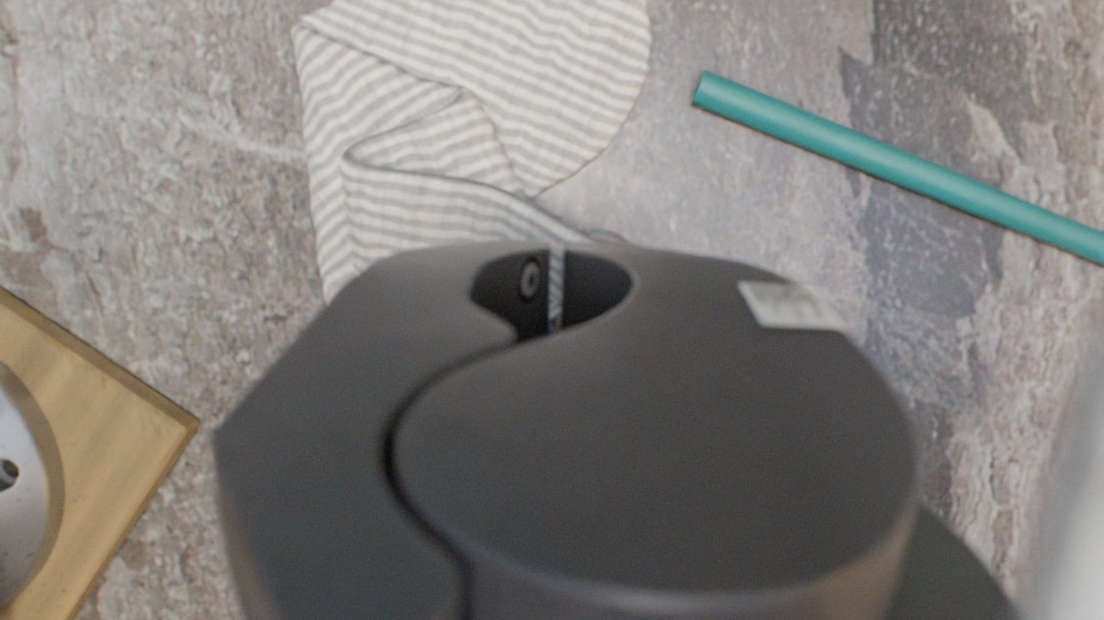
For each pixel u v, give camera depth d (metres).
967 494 0.267
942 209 0.254
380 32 0.248
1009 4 0.244
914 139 0.251
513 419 0.070
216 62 0.255
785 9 0.247
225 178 0.260
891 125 0.251
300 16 0.246
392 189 0.222
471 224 0.224
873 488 0.061
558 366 0.080
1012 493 0.267
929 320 0.259
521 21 0.246
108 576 0.283
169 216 0.263
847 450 0.066
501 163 0.240
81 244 0.265
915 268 0.257
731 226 0.257
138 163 0.261
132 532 0.280
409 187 0.221
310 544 0.053
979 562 0.074
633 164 0.255
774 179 0.254
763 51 0.249
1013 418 0.263
